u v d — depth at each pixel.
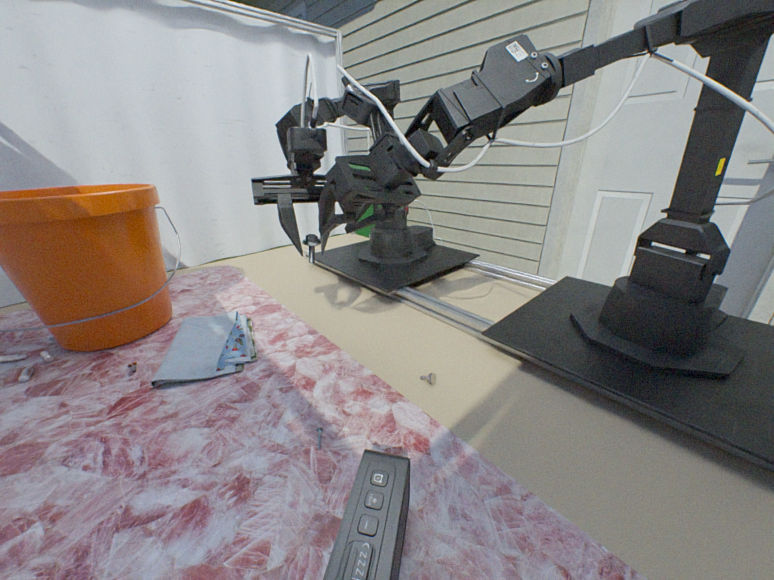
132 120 0.816
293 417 0.408
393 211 0.431
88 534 0.286
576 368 0.433
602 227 1.754
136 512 0.303
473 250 2.280
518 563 0.258
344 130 1.189
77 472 0.344
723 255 0.401
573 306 0.604
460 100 0.292
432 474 0.331
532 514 0.293
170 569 0.260
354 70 2.662
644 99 1.489
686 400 0.374
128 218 0.524
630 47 0.303
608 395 0.427
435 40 2.048
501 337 0.510
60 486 0.329
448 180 2.275
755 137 1.274
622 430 0.379
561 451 0.355
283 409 0.422
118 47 0.760
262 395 0.447
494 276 0.837
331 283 0.836
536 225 1.898
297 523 0.290
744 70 0.342
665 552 0.264
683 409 0.361
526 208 1.913
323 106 0.538
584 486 0.318
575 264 1.911
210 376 0.480
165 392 0.458
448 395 0.441
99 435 0.389
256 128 1.022
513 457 0.350
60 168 0.747
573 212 1.840
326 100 0.542
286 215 0.444
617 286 0.490
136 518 0.298
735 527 0.280
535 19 1.608
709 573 0.251
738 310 1.447
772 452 0.308
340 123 1.186
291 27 0.984
